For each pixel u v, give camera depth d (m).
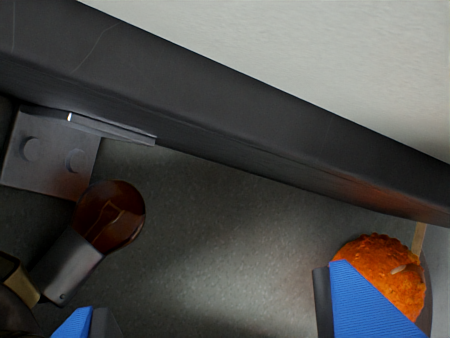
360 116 0.186
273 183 0.345
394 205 0.295
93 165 0.274
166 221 0.304
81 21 0.145
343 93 0.162
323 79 0.152
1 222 0.254
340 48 0.123
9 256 0.166
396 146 0.222
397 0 0.092
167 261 0.307
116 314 0.292
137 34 0.154
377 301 0.078
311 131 0.195
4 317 0.150
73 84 0.158
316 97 0.175
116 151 0.284
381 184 0.220
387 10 0.097
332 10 0.103
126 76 0.153
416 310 0.359
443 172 0.241
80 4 0.144
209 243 0.322
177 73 0.162
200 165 0.313
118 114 0.200
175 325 0.314
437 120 0.165
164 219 0.303
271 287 0.352
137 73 0.155
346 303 0.079
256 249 0.342
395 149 0.221
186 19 0.131
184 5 0.121
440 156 0.221
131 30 0.153
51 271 0.254
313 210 0.367
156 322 0.307
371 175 0.215
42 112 0.241
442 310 1.771
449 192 0.245
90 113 0.222
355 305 0.078
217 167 0.320
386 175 0.220
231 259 0.332
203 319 0.325
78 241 0.256
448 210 0.249
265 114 0.182
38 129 0.257
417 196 0.233
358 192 0.271
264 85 0.181
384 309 0.076
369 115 0.181
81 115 0.235
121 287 0.292
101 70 0.149
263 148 0.191
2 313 0.150
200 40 0.145
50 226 0.268
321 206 0.371
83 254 0.256
